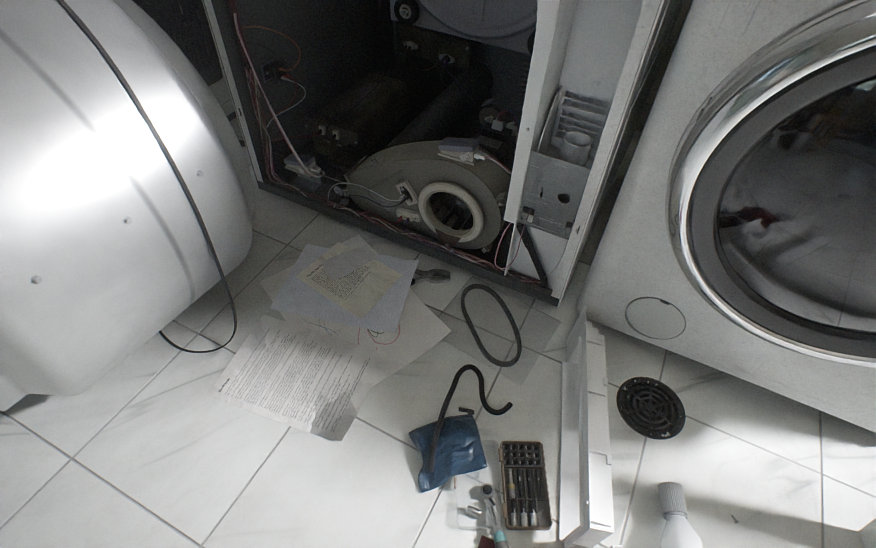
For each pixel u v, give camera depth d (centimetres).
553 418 96.1
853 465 91.9
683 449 92.8
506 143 123.3
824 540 83.2
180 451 89.3
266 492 85.2
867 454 93.4
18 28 63.2
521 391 99.8
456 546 80.7
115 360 82.2
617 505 85.8
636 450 92.4
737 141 64.5
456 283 118.0
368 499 85.1
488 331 109.3
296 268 119.1
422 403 97.3
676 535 76.6
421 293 115.6
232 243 90.1
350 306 112.1
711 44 64.0
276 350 104.0
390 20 161.4
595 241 129.0
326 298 113.4
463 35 136.7
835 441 94.9
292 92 131.6
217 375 99.7
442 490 86.5
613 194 142.0
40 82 62.7
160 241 75.3
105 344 75.7
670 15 86.4
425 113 138.3
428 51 147.6
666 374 103.4
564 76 87.7
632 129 120.2
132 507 82.8
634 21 76.9
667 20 83.3
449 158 103.7
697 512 85.4
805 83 56.9
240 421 93.5
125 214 69.7
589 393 88.7
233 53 109.5
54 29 65.3
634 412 97.8
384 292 113.4
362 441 91.8
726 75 65.3
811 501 87.4
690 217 74.7
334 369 101.4
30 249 61.6
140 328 81.4
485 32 133.0
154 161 71.6
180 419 93.3
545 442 92.9
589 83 86.5
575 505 85.1
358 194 123.7
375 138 136.5
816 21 56.5
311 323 108.8
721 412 98.1
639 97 92.7
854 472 91.1
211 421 93.2
